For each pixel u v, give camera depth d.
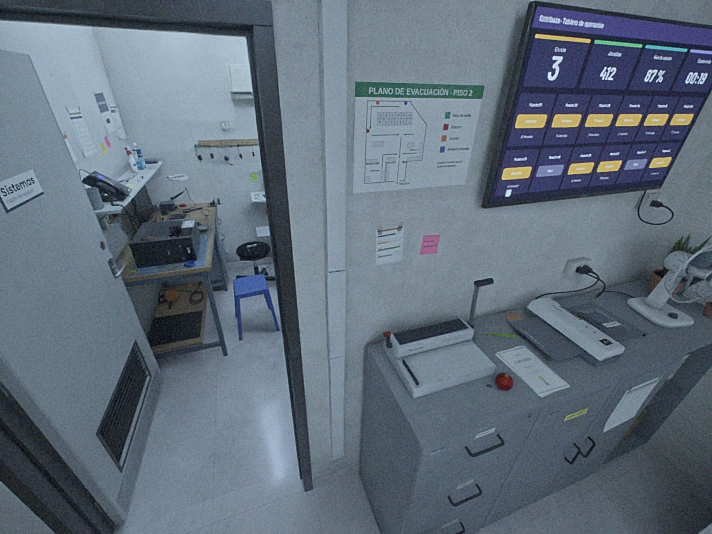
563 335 1.290
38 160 1.287
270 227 0.990
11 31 1.488
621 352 1.187
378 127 0.890
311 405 1.384
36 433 1.255
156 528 1.548
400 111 0.889
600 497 1.705
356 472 1.789
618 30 0.912
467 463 1.069
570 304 1.543
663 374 1.312
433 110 0.921
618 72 0.983
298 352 1.190
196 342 2.449
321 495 1.688
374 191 0.983
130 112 2.783
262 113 0.775
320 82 0.787
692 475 1.723
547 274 1.503
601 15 0.872
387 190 0.996
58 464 1.232
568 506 1.664
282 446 1.916
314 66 0.768
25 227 1.165
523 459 1.237
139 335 2.015
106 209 1.802
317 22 0.728
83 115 2.079
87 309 1.485
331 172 0.869
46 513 1.155
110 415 1.585
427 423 0.973
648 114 1.113
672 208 1.590
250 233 3.680
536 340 1.260
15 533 1.167
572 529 1.576
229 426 2.023
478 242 1.246
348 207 0.982
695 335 1.358
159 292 2.960
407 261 1.169
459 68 0.889
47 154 1.349
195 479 1.745
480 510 1.372
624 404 1.327
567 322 1.292
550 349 1.217
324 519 1.594
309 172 0.888
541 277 1.499
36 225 1.223
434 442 0.920
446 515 1.254
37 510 1.134
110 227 2.219
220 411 2.116
